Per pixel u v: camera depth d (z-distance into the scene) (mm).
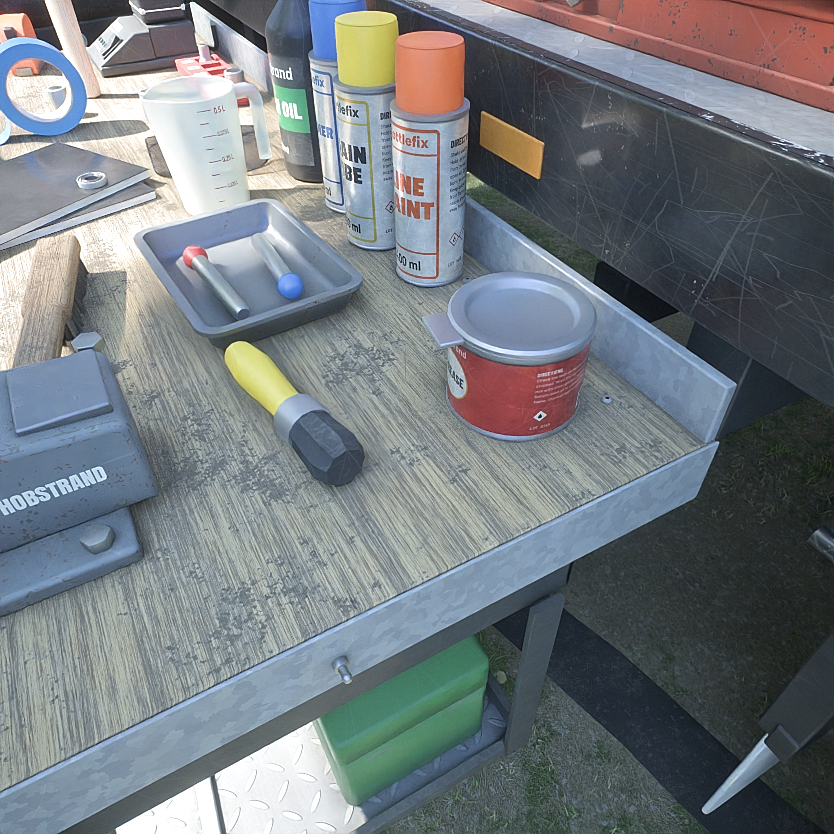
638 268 478
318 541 407
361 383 518
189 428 483
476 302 468
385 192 630
